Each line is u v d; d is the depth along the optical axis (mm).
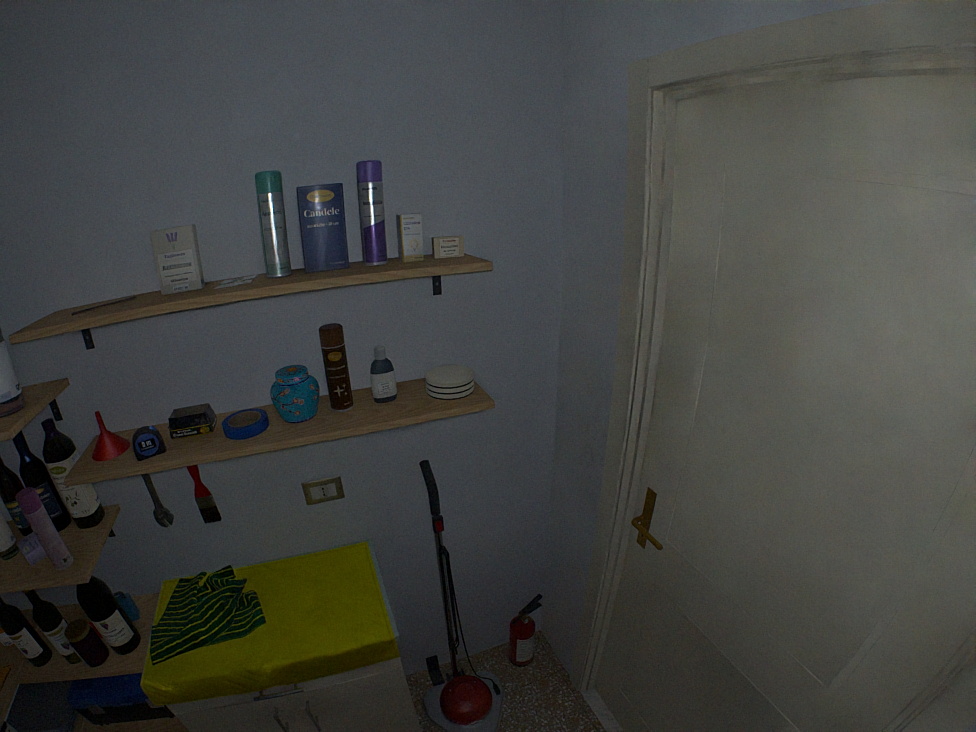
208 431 947
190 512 1102
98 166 734
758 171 685
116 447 844
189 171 829
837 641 635
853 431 607
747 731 846
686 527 1033
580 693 1611
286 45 807
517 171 1133
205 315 958
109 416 928
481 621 1743
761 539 813
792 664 729
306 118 891
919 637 484
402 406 1081
